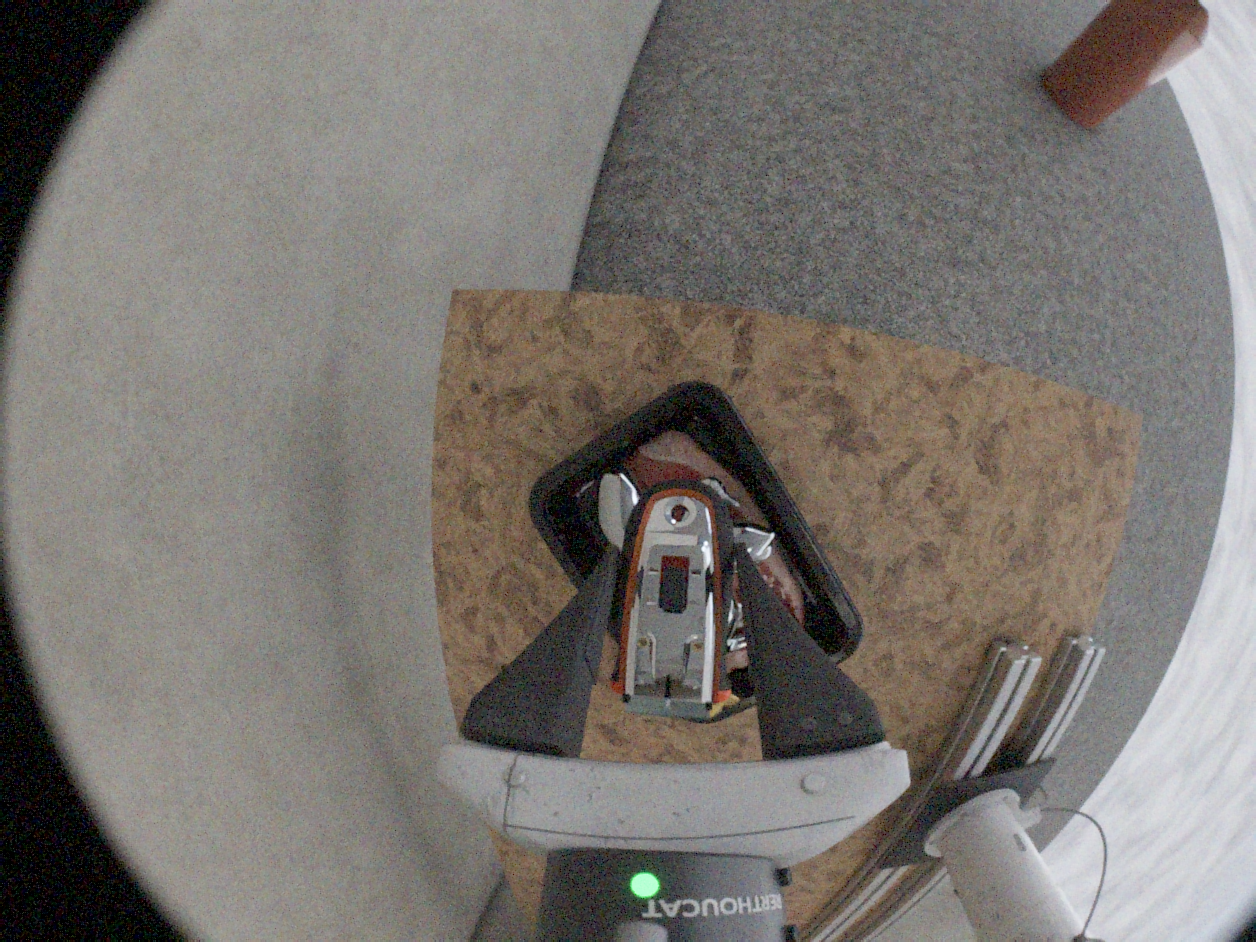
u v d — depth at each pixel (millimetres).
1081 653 260
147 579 97
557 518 274
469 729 88
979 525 289
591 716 324
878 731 90
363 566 425
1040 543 288
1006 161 889
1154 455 942
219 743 125
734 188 958
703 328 287
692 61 915
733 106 929
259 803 140
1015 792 267
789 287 978
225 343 187
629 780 78
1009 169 891
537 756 90
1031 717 295
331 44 147
